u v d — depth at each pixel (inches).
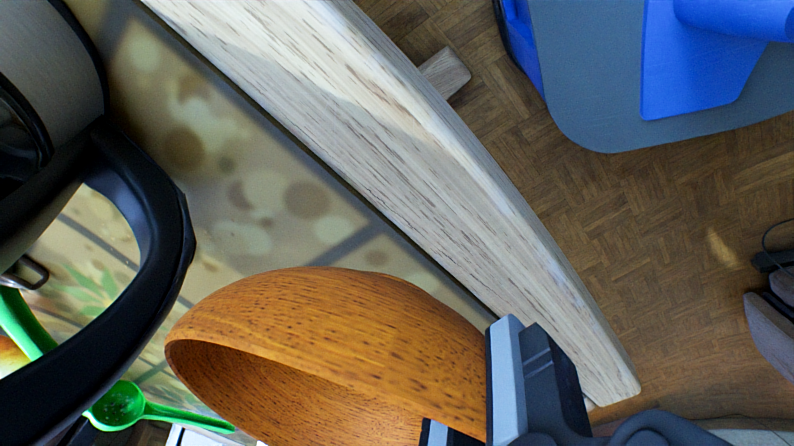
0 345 11.92
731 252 43.24
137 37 5.23
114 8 4.93
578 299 9.37
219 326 2.91
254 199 7.56
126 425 14.48
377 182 7.11
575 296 9.26
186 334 3.07
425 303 3.55
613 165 35.88
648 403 80.37
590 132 21.19
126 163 5.95
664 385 72.94
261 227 8.08
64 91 4.88
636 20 16.31
